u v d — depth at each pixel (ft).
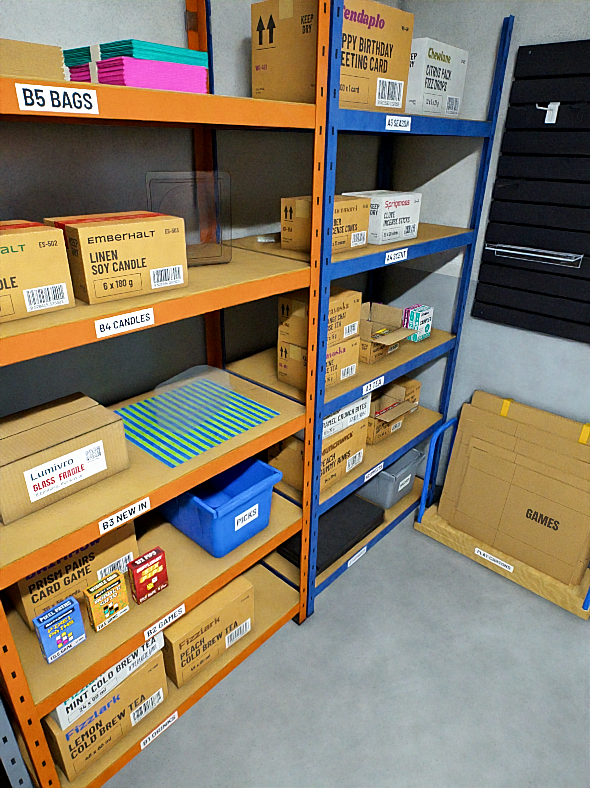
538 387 6.620
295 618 6.193
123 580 4.149
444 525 7.397
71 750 4.140
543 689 5.483
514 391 6.856
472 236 6.330
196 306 3.527
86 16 3.823
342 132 6.109
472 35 5.869
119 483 3.828
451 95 5.500
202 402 5.027
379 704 5.303
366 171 6.802
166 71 3.222
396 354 6.279
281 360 5.409
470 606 6.452
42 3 3.598
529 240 6.076
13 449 3.396
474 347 7.048
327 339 5.100
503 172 6.036
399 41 4.530
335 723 5.121
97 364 4.782
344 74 4.198
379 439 6.816
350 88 4.294
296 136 5.710
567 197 5.671
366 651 5.853
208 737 4.978
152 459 4.123
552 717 5.215
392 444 6.771
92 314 3.015
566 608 6.424
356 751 4.889
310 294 4.374
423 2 6.112
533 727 5.122
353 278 7.335
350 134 6.224
